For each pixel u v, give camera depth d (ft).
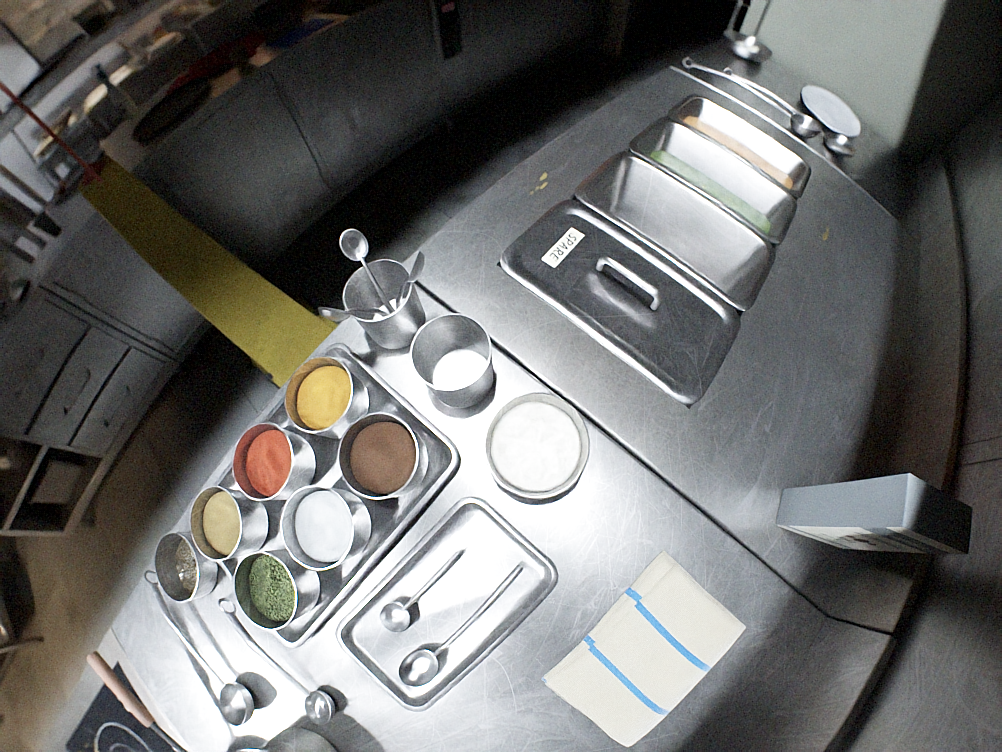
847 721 0.622
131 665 0.991
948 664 0.475
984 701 0.319
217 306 2.540
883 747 0.474
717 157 1.905
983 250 1.062
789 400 1.357
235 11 2.877
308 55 2.892
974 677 0.381
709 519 1.228
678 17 8.294
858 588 0.987
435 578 1.131
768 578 1.132
